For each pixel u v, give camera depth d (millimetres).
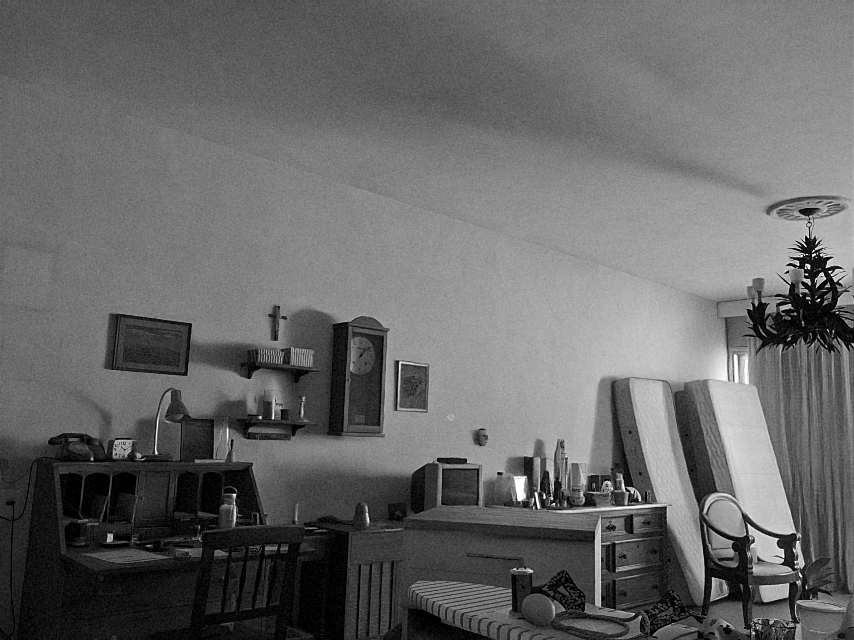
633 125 3525
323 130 3709
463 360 5044
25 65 3144
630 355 6477
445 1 2577
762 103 3254
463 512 3240
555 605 1701
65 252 3352
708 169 4050
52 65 3136
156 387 3578
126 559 2701
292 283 4164
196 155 3838
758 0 2508
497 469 5173
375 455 4450
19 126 3270
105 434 3395
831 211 4621
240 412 3869
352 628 3701
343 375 4193
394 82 3180
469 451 5000
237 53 2982
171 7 2673
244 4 2638
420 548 2909
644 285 6749
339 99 3360
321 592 3694
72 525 2969
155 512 3304
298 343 4154
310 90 3281
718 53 2854
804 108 3288
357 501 4327
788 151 3768
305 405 4146
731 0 2514
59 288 3320
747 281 6728
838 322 4339
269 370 4011
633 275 6636
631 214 4889
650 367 6684
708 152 3816
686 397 6728
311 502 4113
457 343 5020
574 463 5678
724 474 6162
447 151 3925
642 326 6658
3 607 3053
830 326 4448
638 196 4530
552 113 3427
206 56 3015
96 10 2709
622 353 6393
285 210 4179
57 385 3276
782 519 6409
